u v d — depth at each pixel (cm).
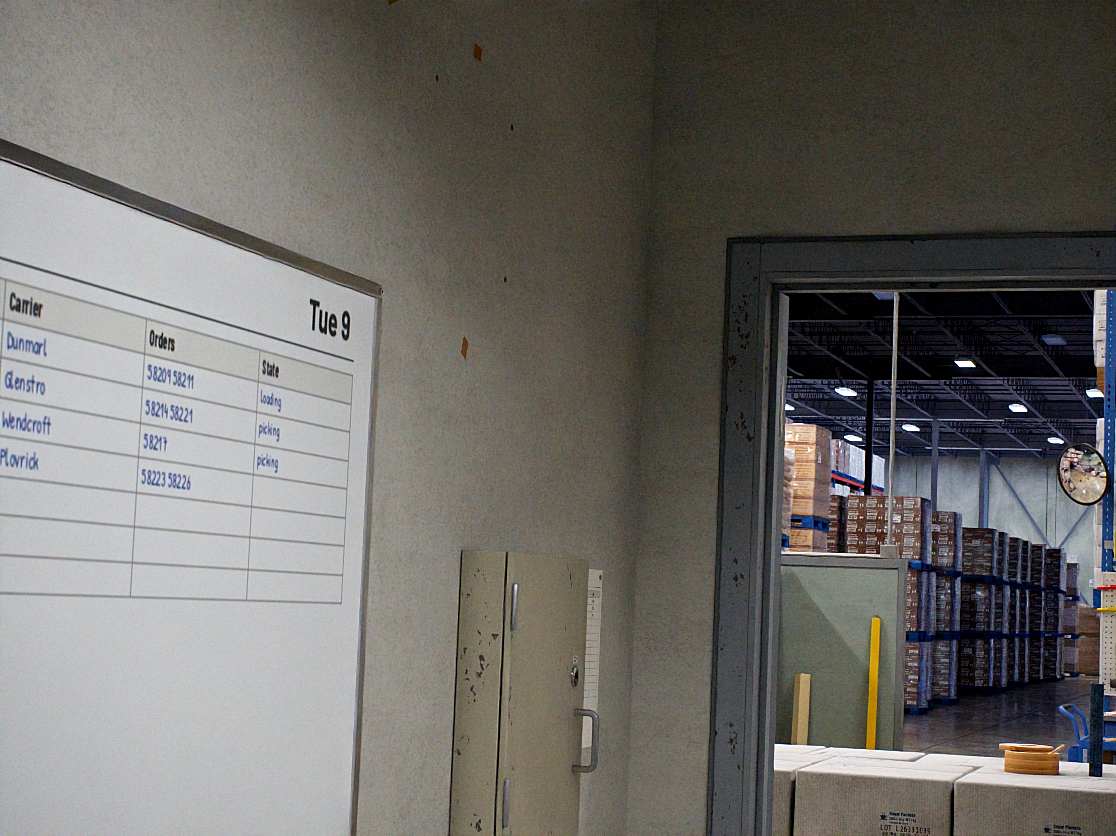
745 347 350.8
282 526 224.3
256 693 219.0
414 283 262.5
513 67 295.4
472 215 281.1
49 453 181.6
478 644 276.2
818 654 1006.1
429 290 267.1
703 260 355.8
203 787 208.4
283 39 227.4
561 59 315.0
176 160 205.6
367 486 244.6
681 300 356.4
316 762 232.9
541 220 307.3
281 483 224.0
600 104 333.3
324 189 237.5
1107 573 1538.4
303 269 227.8
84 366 186.8
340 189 241.6
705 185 357.0
